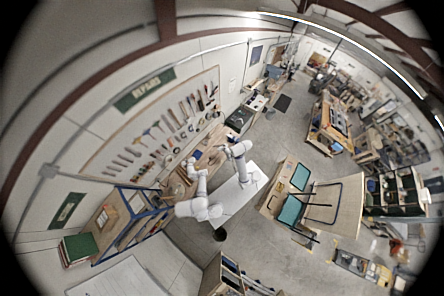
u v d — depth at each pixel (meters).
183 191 1.457
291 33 2.309
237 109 2.388
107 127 0.530
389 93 1.870
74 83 0.250
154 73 0.592
